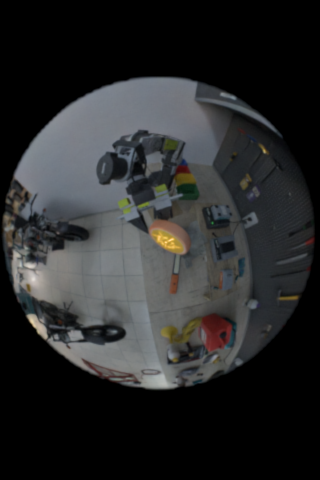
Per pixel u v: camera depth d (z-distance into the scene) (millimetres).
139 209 276
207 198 763
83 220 1634
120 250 1492
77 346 655
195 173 855
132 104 266
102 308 1182
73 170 689
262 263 448
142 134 172
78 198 1134
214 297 438
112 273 1380
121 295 1282
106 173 166
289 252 219
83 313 1094
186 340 386
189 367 271
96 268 1388
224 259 462
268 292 323
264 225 436
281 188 227
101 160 157
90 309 1147
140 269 1416
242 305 491
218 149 691
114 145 173
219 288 445
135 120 422
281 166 152
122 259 1452
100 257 1445
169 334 415
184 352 357
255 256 528
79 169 716
